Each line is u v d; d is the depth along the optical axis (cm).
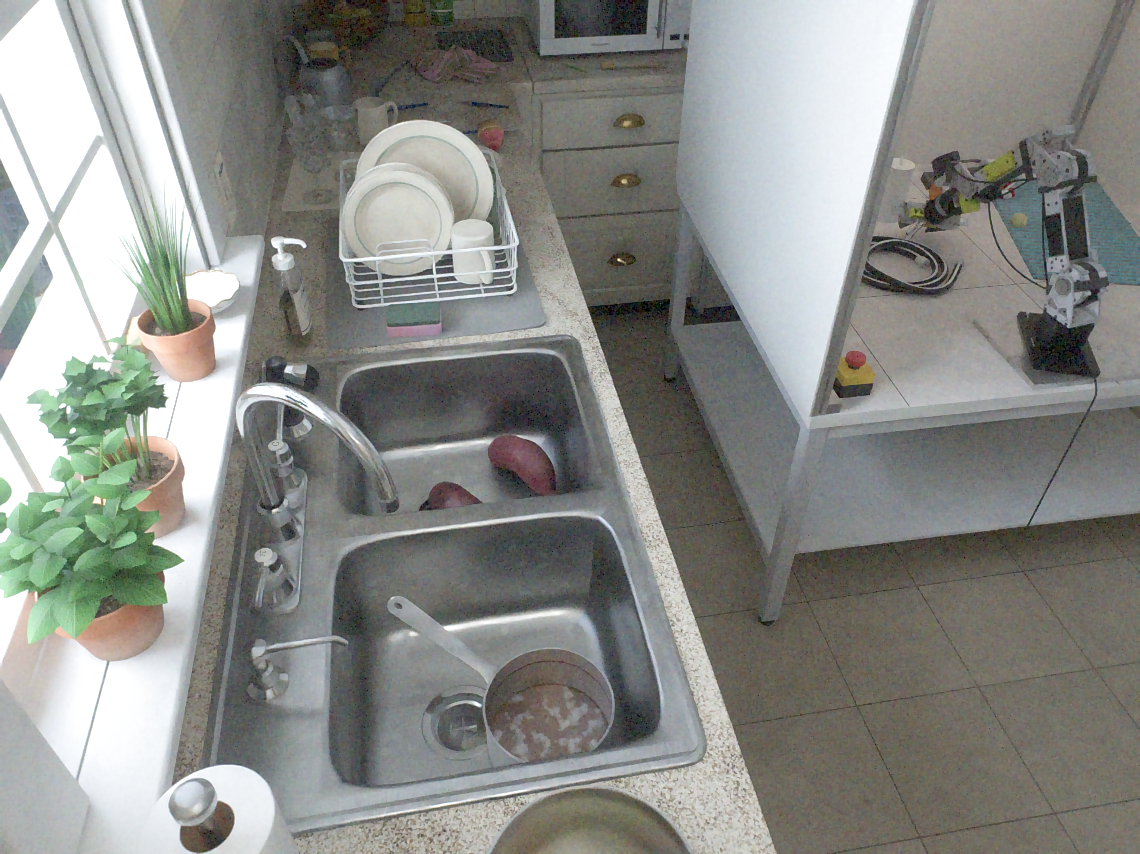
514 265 163.6
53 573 70.8
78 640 81.8
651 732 99.8
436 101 242.4
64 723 80.3
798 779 191.0
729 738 99.2
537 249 181.9
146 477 94.5
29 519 68.1
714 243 222.4
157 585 80.6
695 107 227.2
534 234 186.6
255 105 193.5
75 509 79.2
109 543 78.8
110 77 118.6
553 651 120.8
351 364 150.9
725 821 92.1
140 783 76.1
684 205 248.3
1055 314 184.4
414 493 155.6
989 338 193.2
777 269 182.0
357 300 162.0
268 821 68.0
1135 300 206.8
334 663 107.3
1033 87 252.8
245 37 191.2
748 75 187.8
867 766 193.5
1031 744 198.2
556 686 125.9
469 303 165.4
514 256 164.0
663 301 327.0
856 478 228.8
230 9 178.3
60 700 82.1
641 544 120.4
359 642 125.4
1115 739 199.5
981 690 208.3
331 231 185.5
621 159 276.2
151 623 84.7
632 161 277.3
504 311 163.5
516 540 126.1
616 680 125.3
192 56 142.4
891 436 241.5
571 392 147.6
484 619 134.0
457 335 157.7
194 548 96.1
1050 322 184.3
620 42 269.0
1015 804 187.7
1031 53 245.9
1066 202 179.1
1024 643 218.5
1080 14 241.0
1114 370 183.9
